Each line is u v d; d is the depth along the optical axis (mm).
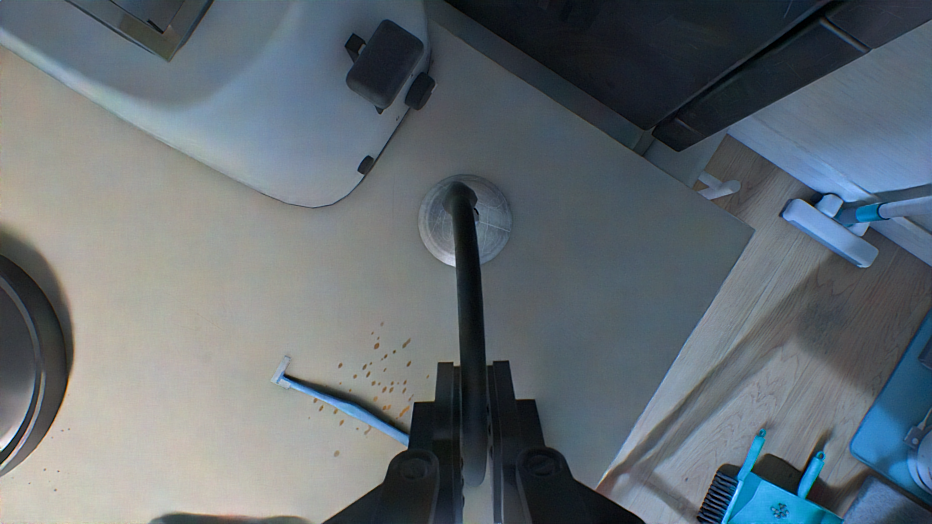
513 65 452
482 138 391
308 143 255
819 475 1314
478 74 391
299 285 385
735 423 1308
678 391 1304
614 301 393
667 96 371
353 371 386
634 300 393
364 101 284
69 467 378
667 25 304
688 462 1303
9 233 379
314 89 228
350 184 357
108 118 382
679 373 1305
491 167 391
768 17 257
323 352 385
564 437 390
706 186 1312
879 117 995
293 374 384
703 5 274
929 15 210
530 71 453
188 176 383
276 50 200
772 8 251
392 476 123
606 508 120
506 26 413
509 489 128
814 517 1309
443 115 390
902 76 882
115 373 380
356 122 291
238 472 382
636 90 388
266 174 265
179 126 206
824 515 1310
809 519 1309
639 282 393
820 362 1317
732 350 1310
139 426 380
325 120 254
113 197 381
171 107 197
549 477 121
